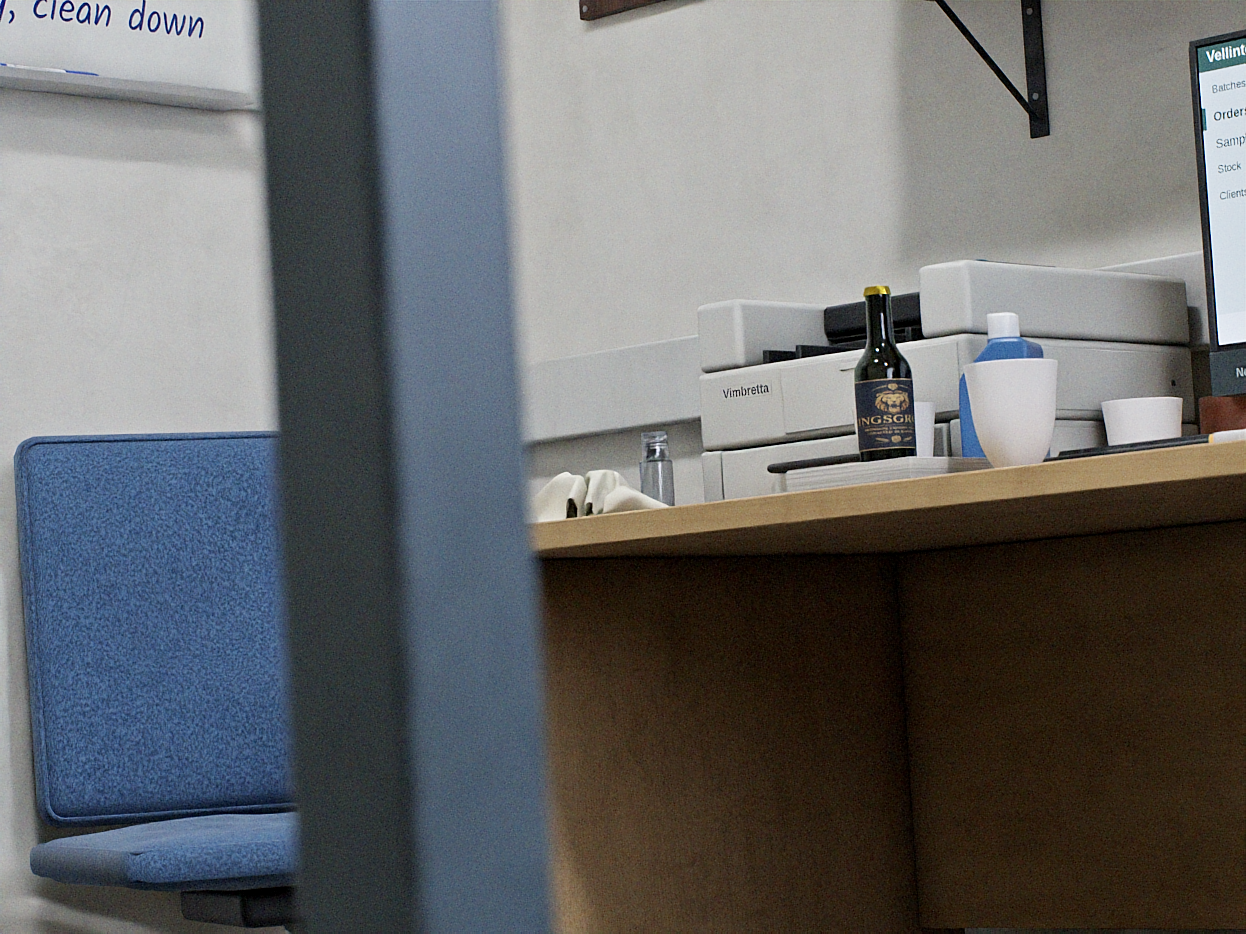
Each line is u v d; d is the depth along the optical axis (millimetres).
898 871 3623
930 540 3407
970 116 3741
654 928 3351
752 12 3975
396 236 596
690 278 4045
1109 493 2730
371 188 596
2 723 3660
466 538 602
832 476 2913
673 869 3378
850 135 3866
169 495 3683
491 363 610
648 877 3351
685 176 4052
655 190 4087
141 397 3835
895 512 2831
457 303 605
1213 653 3369
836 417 3306
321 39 605
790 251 3930
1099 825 3468
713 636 3450
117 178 3839
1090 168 3623
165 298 3873
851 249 3864
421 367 598
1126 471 2659
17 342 3720
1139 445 2816
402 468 593
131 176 3854
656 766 3374
